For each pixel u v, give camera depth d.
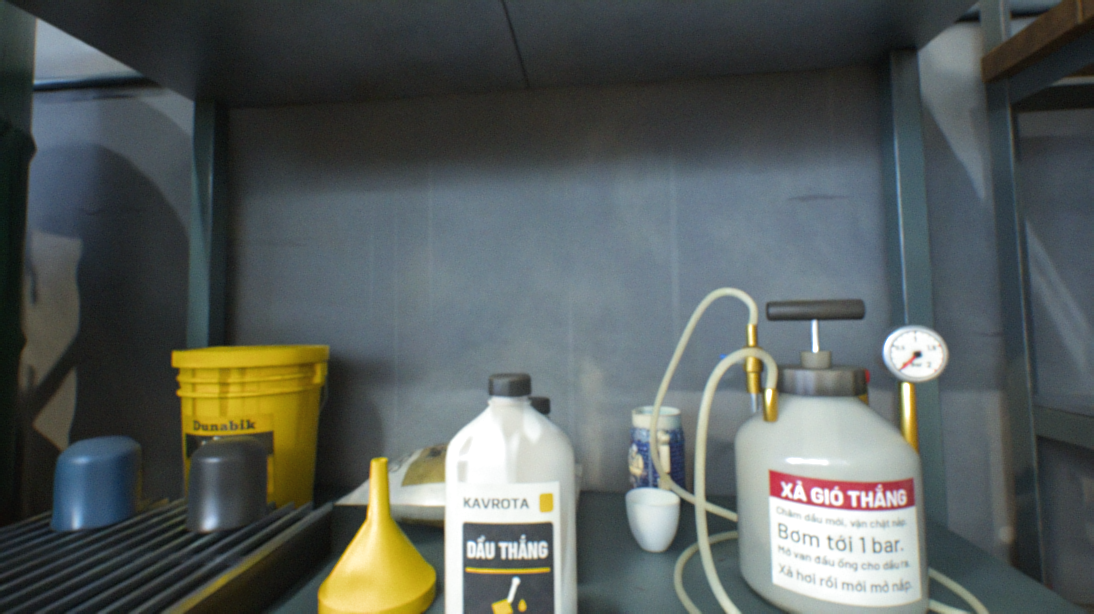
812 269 0.835
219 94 0.887
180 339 0.961
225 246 0.921
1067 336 0.785
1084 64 0.628
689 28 0.706
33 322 1.001
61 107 1.024
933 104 0.829
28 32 0.756
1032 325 0.752
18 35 0.727
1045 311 0.791
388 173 0.933
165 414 0.956
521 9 0.658
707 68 0.819
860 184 0.835
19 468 0.985
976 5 0.811
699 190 0.865
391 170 0.932
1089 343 0.781
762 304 0.841
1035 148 0.807
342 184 0.942
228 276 0.958
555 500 0.375
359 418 0.911
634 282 0.868
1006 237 0.749
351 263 0.931
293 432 0.723
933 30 0.720
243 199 0.964
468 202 0.911
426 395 0.899
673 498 0.633
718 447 0.836
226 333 0.951
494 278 0.897
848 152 0.840
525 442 0.379
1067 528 0.769
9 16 0.706
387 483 0.513
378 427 0.905
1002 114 0.751
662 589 0.520
